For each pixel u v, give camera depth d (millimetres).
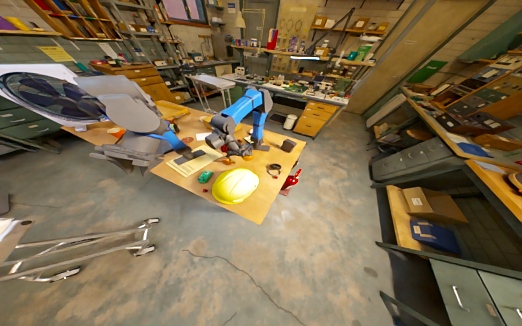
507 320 501
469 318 568
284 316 775
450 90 1632
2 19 1057
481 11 1531
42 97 631
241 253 982
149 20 1808
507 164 844
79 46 1511
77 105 692
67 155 1535
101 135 791
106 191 1251
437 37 1839
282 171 695
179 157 690
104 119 857
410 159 1262
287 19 2246
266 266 938
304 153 1922
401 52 2091
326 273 936
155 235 1021
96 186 1280
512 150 941
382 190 1533
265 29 2553
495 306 538
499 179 725
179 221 1109
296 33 2353
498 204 666
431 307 853
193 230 1068
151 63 1884
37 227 997
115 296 779
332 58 1461
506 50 1451
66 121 733
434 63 1963
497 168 794
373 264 998
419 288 917
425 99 1761
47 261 865
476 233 960
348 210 1310
